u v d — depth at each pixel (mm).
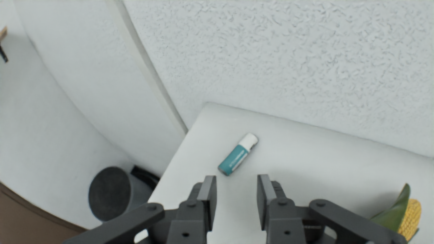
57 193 699
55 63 464
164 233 83
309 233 77
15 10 292
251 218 172
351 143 191
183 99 300
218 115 254
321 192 170
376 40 105
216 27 171
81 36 273
